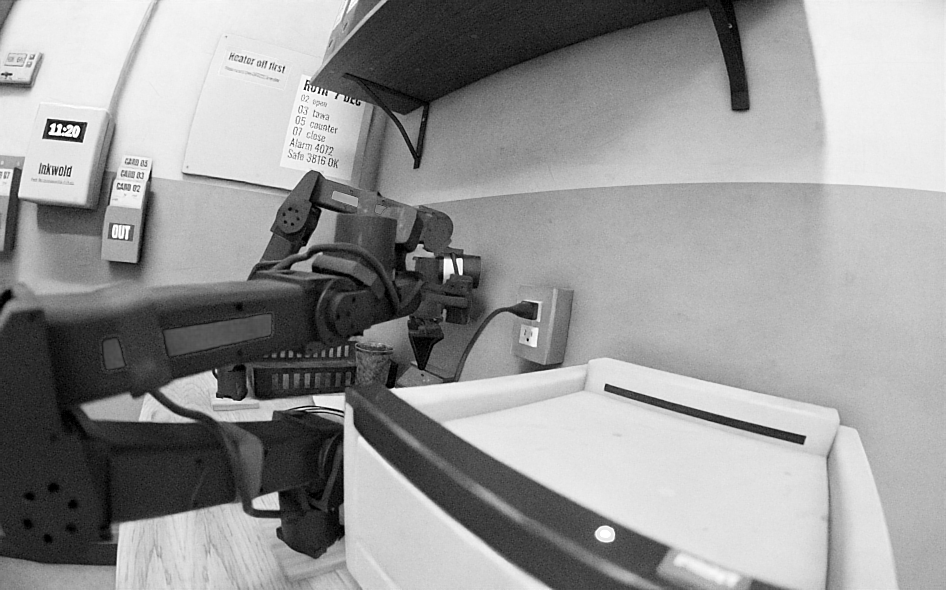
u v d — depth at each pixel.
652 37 0.470
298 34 0.884
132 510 0.121
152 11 0.581
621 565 0.106
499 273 0.694
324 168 1.004
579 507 0.147
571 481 0.224
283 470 0.245
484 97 0.765
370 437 0.240
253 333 0.216
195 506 0.164
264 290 0.226
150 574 0.185
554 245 0.604
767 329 0.354
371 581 0.236
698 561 0.099
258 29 0.802
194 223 0.795
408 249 0.423
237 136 0.825
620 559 0.110
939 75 0.160
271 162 0.900
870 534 0.091
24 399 0.068
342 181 1.047
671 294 0.452
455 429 0.295
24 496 0.059
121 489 0.117
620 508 0.190
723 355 0.392
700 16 0.405
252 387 0.686
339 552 0.296
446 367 0.792
